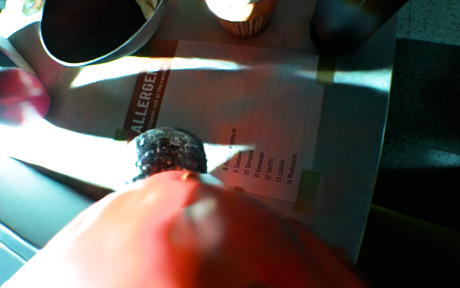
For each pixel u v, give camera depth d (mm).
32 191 172
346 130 174
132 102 218
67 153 227
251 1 149
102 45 236
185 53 214
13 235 108
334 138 175
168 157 128
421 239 471
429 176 932
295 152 179
